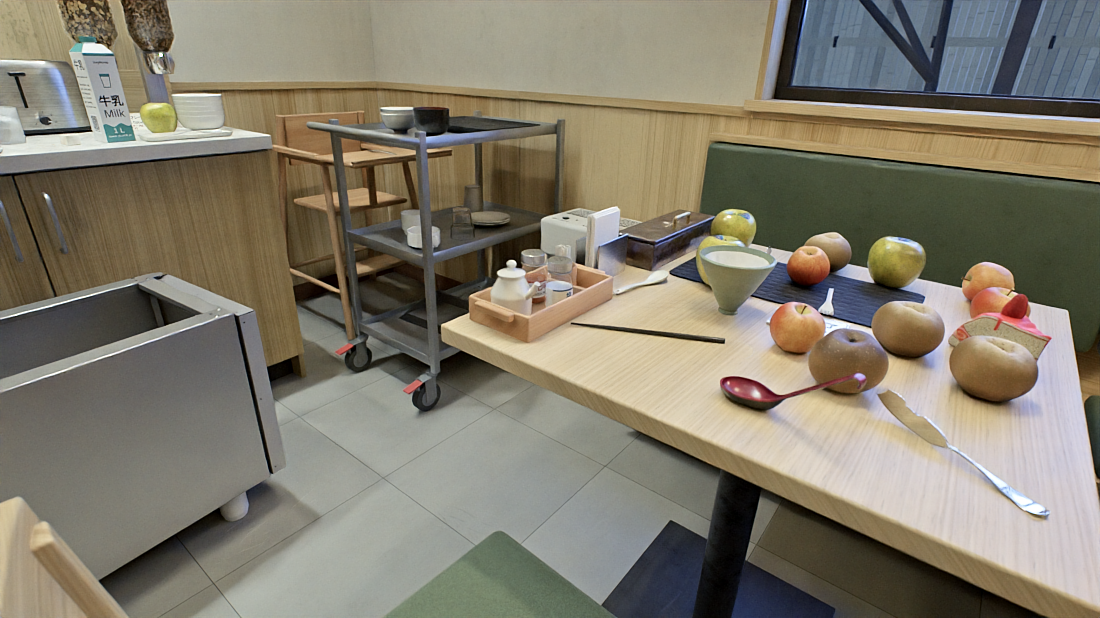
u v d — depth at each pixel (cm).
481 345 78.1
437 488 152.8
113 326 138.3
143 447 113.0
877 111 142.6
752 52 159.7
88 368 101.5
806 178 152.9
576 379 69.4
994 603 124.3
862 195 145.6
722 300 87.1
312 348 224.0
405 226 190.4
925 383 70.9
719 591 109.0
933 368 74.6
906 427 62.0
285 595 121.2
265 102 231.3
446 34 231.0
